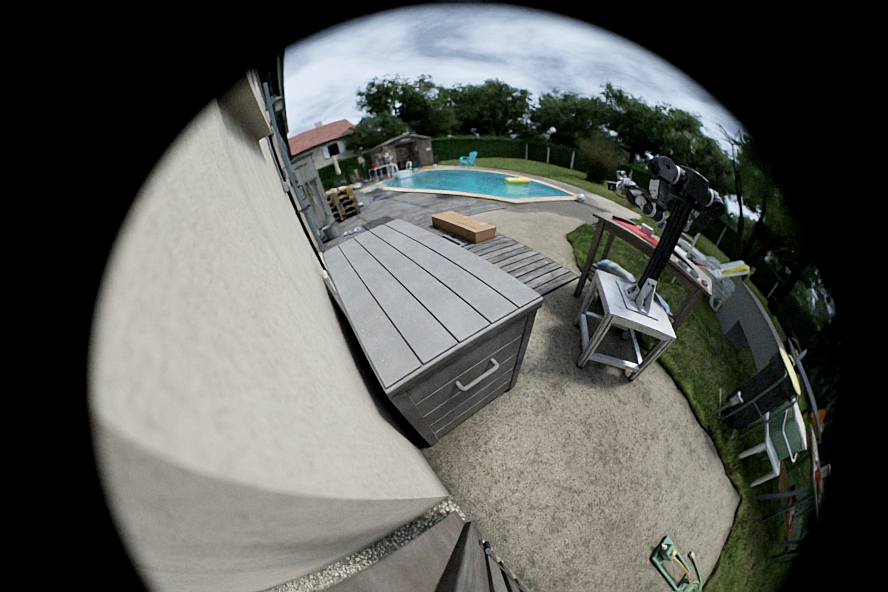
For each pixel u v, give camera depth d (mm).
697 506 677
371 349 562
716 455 795
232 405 82
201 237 56
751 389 596
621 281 943
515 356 872
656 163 268
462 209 2744
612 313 809
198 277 60
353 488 191
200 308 65
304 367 244
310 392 226
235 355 102
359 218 3138
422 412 715
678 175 243
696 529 601
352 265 834
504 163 8182
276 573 268
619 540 721
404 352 549
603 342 1313
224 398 77
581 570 681
